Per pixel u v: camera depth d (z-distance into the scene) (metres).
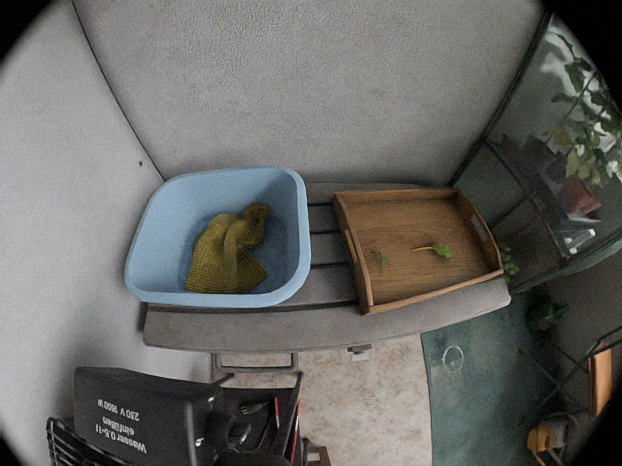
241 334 0.352
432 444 0.539
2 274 0.087
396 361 0.765
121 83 0.251
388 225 0.457
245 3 0.181
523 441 0.383
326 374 0.756
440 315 0.357
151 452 0.078
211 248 0.417
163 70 0.262
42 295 0.153
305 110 0.404
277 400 0.469
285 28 0.234
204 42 0.235
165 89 0.302
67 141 0.185
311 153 0.522
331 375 0.753
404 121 0.421
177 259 0.416
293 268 0.332
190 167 0.516
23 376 0.082
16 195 0.107
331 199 0.507
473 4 0.116
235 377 0.747
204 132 0.425
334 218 0.477
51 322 0.161
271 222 0.470
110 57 0.189
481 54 0.209
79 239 0.241
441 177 0.600
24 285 0.122
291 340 0.347
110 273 0.319
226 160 0.516
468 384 0.659
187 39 0.220
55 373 0.139
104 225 0.307
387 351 0.791
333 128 0.451
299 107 0.396
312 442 0.606
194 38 0.222
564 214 0.218
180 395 0.109
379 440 0.590
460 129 0.414
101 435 0.075
